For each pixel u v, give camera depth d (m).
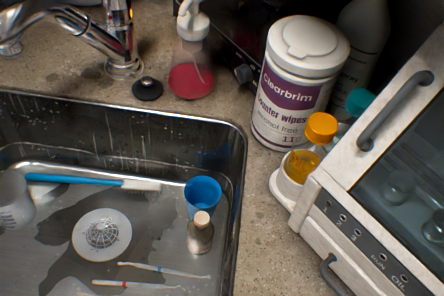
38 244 0.817
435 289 0.450
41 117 0.812
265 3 0.659
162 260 0.816
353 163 0.499
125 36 0.731
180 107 0.764
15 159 0.906
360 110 0.584
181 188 0.911
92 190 0.892
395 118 0.475
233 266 0.608
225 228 0.861
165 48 0.851
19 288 0.767
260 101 0.676
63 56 0.818
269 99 0.650
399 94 0.440
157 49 0.848
